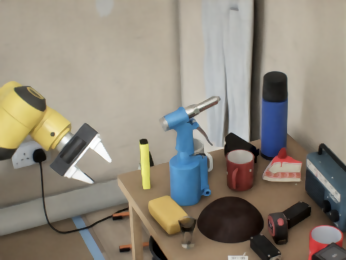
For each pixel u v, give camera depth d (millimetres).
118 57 3547
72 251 3582
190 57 3542
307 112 2724
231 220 2352
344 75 2474
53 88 3497
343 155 2577
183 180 2455
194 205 2499
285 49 2767
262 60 2937
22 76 3424
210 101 2399
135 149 3775
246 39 2870
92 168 3734
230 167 2521
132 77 3613
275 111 2598
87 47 3475
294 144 2763
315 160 2442
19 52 3375
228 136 2657
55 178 3686
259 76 2985
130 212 2686
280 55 2808
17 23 3321
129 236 3655
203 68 3177
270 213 2352
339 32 2449
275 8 2770
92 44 3478
